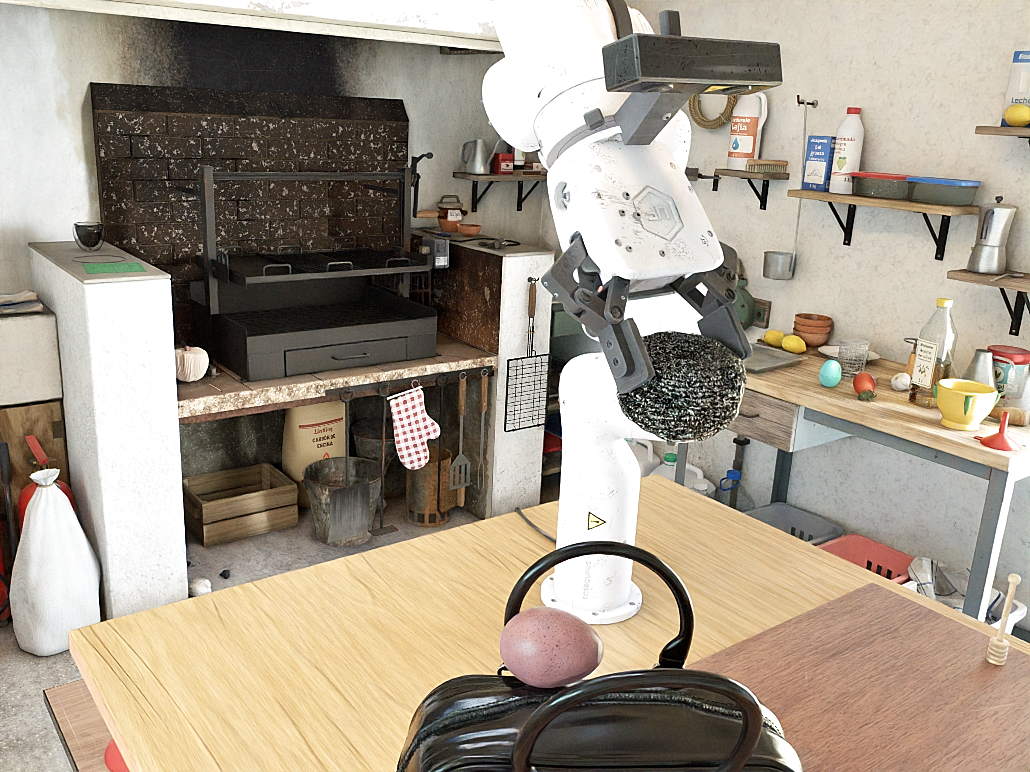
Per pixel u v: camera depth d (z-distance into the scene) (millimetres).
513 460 3584
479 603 1136
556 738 648
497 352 3434
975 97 2664
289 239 3529
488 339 3469
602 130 625
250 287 3428
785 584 1220
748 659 1041
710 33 3389
